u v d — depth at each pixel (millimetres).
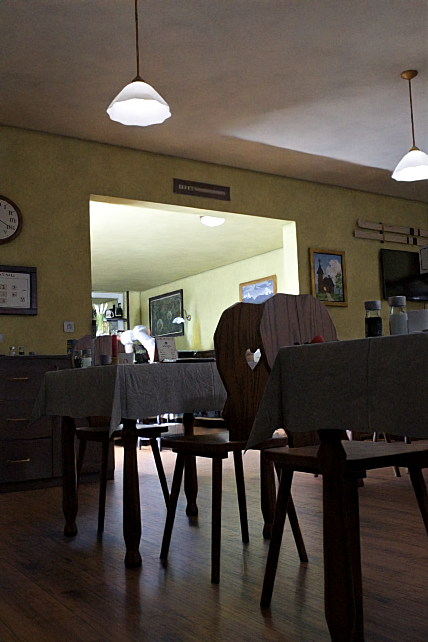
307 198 6567
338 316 6642
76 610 1936
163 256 9552
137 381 2374
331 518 1479
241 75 4260
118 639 1702
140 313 13004
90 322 5138
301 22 3654
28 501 3849
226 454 2255
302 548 2358
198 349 11121
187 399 2477
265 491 2732
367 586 2052
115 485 4336
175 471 2484
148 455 6090
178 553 2540
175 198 5694
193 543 2688
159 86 4372
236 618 1820
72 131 5082
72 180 5174
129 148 5489
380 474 4363
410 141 5589
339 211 6801
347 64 4167
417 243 7402
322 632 1696
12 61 3962
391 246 7197
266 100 4656
